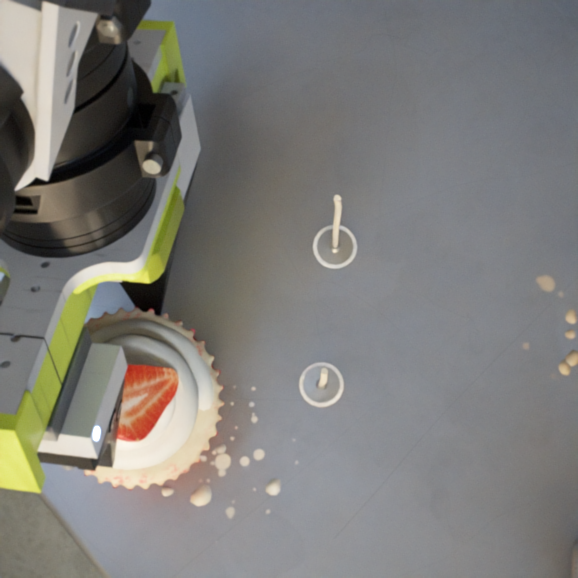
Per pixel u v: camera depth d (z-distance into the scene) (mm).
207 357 534
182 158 505
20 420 397
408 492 564
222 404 533
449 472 565
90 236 431
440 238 576
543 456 565
